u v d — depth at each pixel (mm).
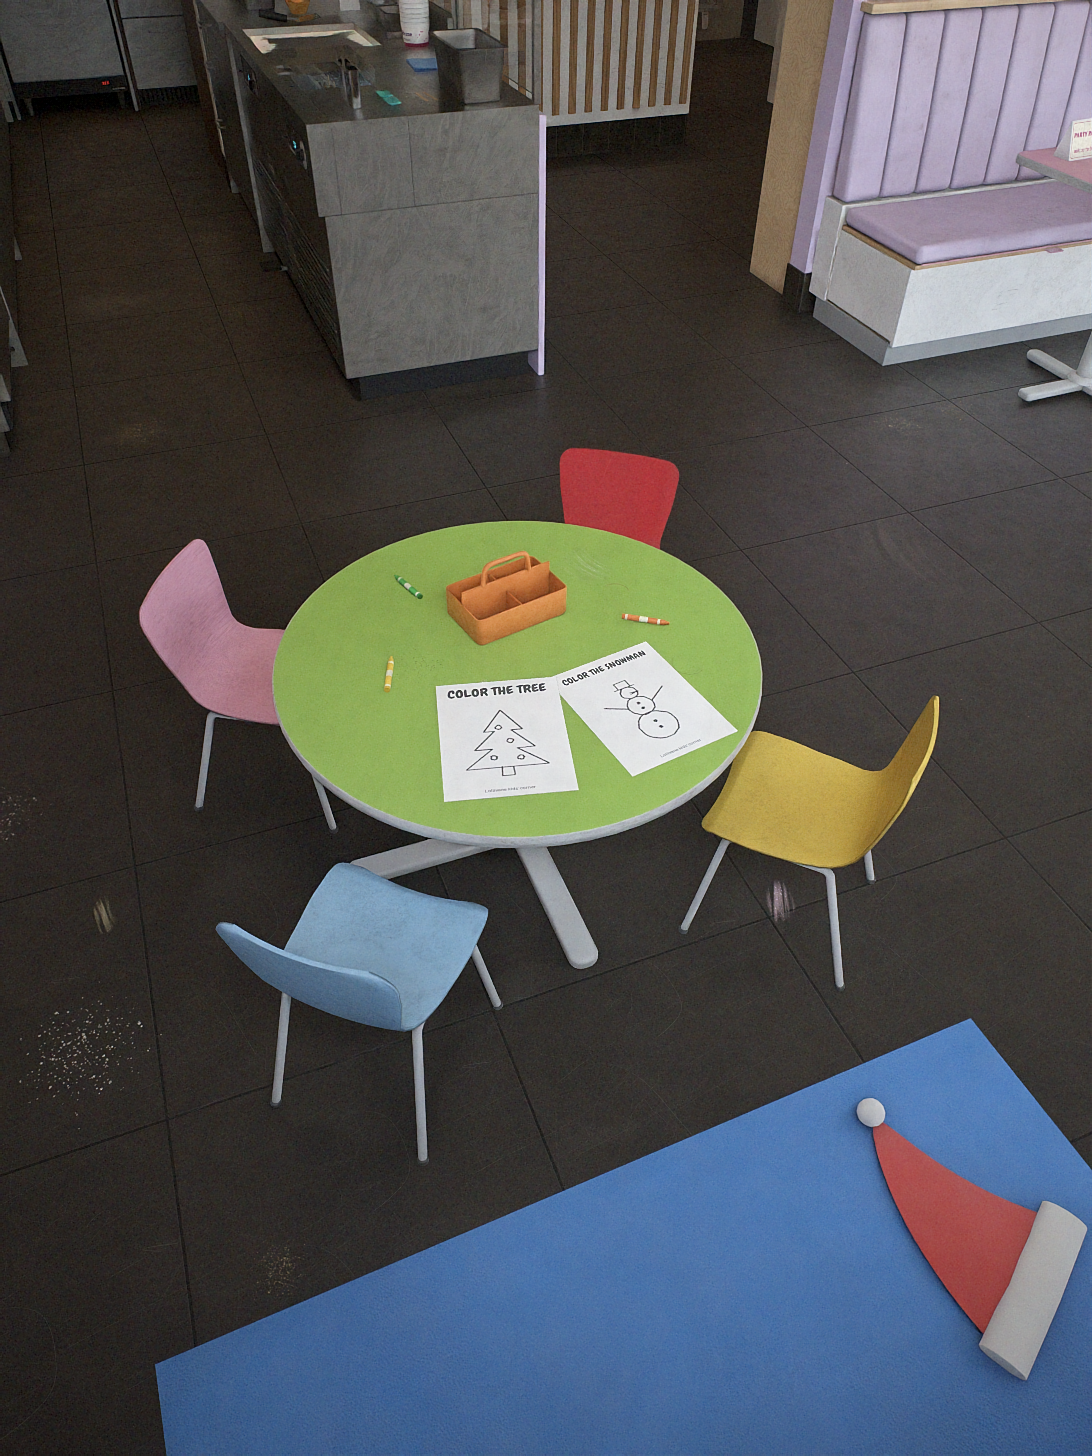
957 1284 1583
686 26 5723
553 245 4909
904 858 2221
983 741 2485
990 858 2223
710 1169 1720
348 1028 1915
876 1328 1550
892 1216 1668
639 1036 1909
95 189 5443
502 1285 1587
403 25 3819
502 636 1919
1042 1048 1899
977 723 2531
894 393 3820
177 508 3200
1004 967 2025
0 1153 1739
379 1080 1841
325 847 2227
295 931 1697
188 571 2100
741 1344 1532
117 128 6294
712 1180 1707
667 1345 1530
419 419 3636
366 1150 1749
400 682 1833
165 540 3072
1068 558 3052
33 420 3602
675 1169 1719
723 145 6162
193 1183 1707
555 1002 1958
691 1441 1444
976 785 2380
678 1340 1535
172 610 2051
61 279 4538
